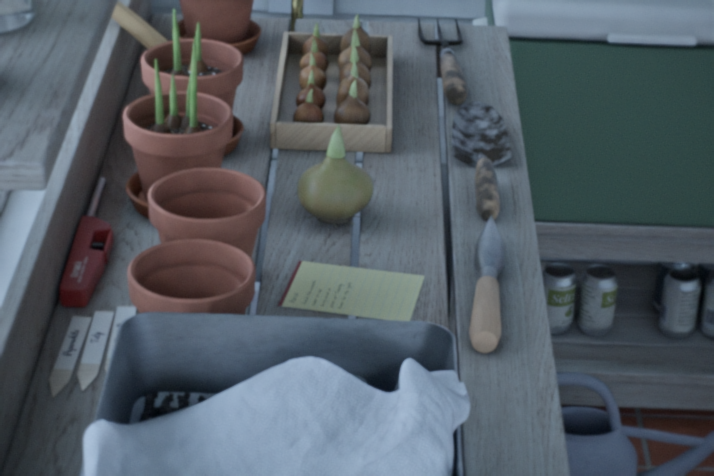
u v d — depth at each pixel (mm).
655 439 2891
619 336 3255
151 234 2003
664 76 2858
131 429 1531
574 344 3227
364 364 1621
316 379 1507
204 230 1816
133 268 1723
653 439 2892
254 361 1622
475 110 2278
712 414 3255
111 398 1518
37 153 1092
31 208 2262
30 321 1726
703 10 2814
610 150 2927
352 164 2027
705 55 2838
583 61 2848
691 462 2896
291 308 1871
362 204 2018
